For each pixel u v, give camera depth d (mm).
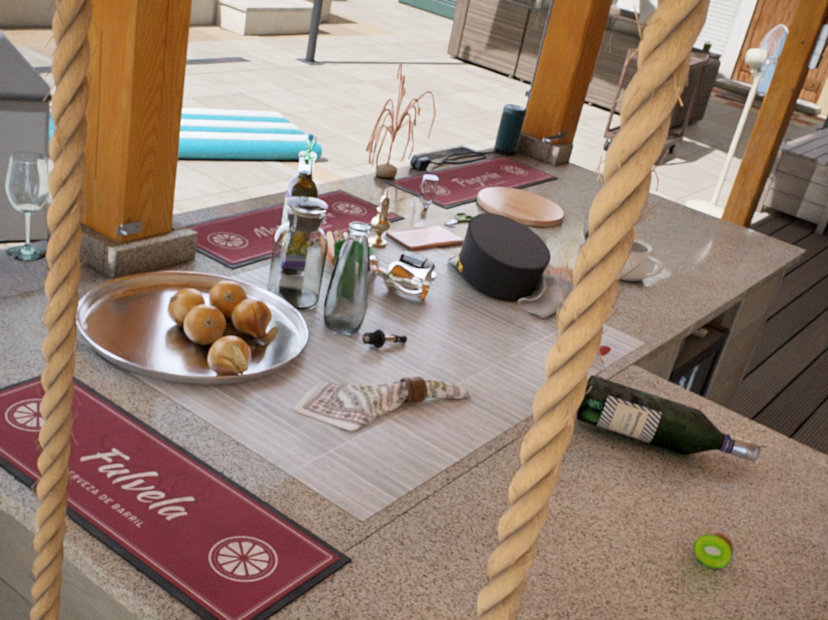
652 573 1467
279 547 1350
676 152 7800
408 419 1713
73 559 1291
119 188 1937
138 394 1623
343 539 1398
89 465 1429
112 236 1988
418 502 1509
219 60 7544
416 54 9245
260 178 5418
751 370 4434
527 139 3367
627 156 475
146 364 1705
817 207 6492
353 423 1656
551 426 537
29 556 1970
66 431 838
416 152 6439
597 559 1470
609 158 480
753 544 1585
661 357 2361
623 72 7154
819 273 5822
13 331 1723
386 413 1717
